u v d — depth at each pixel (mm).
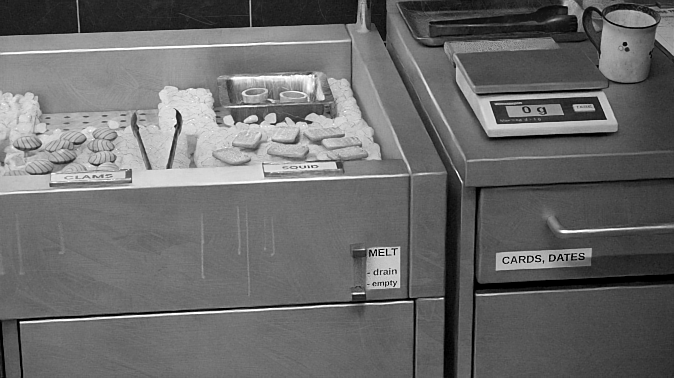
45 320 2271
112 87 2809
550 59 2465
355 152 2433
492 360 2377
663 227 2268
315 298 2302
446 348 2459
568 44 2726
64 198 2211
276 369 2333
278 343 2320
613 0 2836
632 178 2280
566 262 2324
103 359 2299
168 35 2855
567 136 2324
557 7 2801
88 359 2296
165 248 2251
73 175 2240
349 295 2306
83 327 2279
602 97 2364
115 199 2219
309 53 2826
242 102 2752
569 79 2378
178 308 2284
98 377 2308
